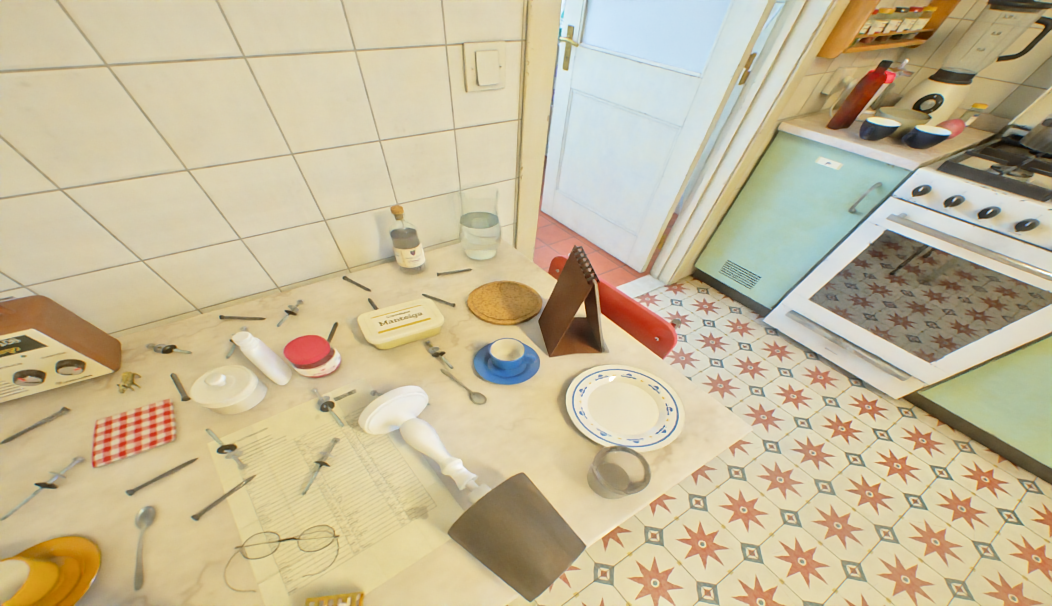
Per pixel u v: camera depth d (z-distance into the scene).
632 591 1.046
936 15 1.246
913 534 1.181
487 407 0.620
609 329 0.757
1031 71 1.221
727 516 1.195
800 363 1.655
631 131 1.650
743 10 1.130
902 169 1.156
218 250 0.693
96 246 0.594
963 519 1.219
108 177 0.539
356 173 0.714
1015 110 1.283
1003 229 1.036
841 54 1.217
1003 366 1.205
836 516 1.209
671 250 1.845
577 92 1.764
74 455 0.537
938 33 1.326
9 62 0.422
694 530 1.163
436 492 0.522
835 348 1.566
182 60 0.488
